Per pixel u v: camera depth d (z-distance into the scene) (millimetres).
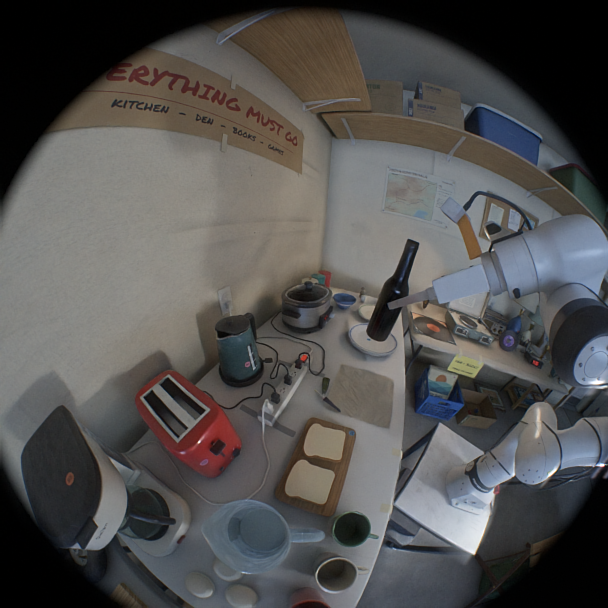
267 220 801
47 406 139
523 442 171
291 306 852
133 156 190
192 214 443
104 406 309
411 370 1760
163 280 441
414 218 1196
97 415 284
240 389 618
